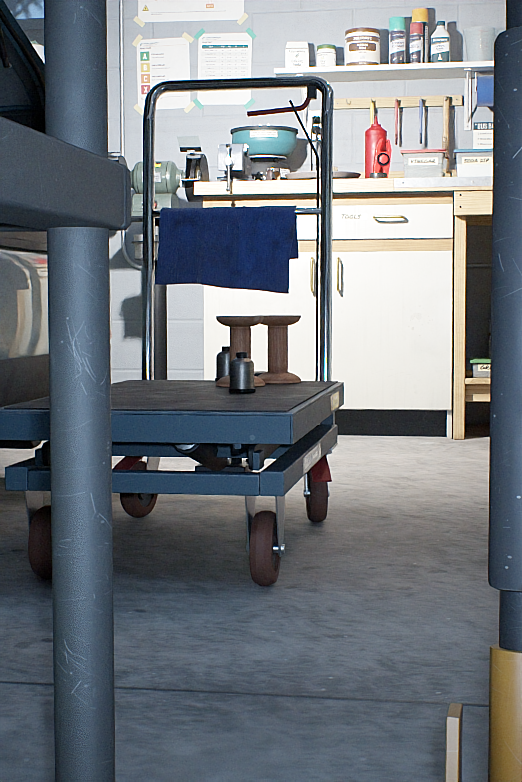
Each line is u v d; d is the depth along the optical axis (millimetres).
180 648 1751
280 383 2699
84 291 846
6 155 647
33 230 884
